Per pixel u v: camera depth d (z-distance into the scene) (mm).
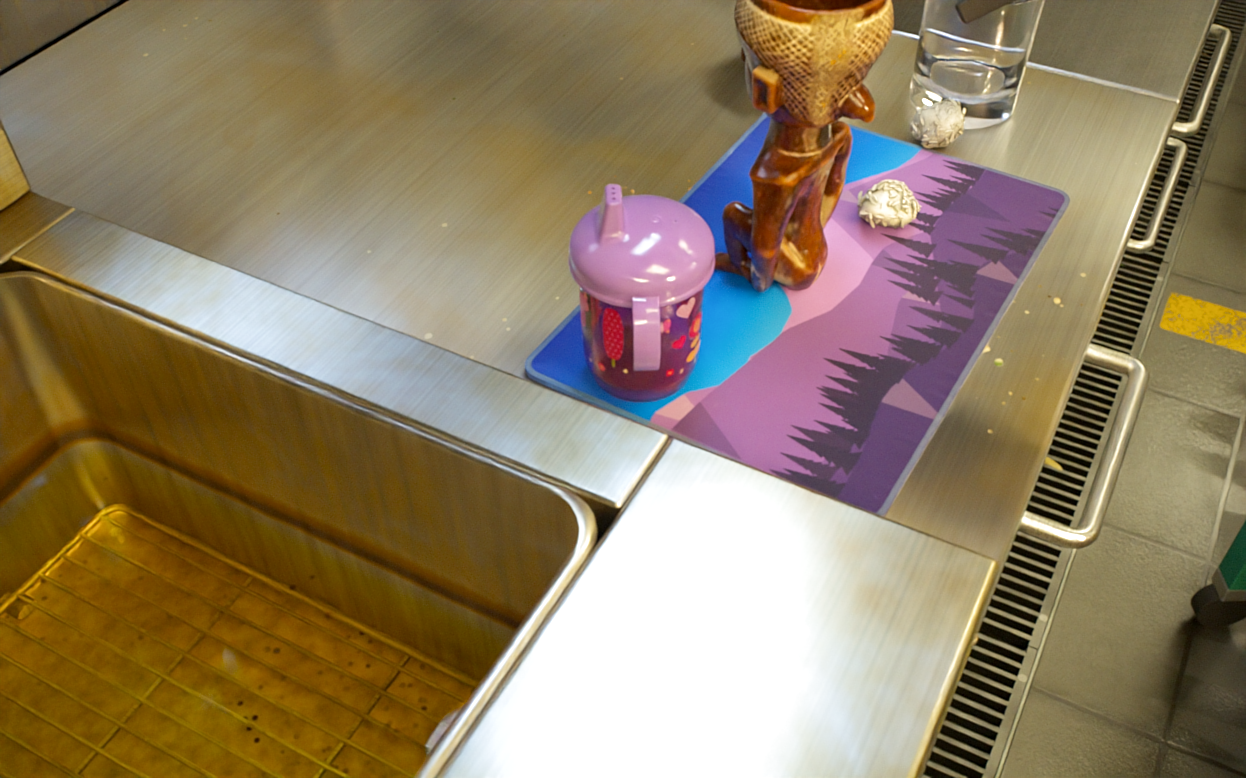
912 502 642
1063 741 1415
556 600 519
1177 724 1429
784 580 522
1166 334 1909
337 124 905
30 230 702
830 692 483
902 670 490
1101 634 1518
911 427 675
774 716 476
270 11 1029
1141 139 881
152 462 757
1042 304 754
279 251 799
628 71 955
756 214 694
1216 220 2115
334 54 978
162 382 677
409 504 631
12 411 717
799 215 716
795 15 606
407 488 621
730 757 464
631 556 532
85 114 918
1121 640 1512
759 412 684
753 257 714
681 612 511
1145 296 1986
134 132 900
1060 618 1536
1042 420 684
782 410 685
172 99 932
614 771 460
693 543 537
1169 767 1391
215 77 954
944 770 1392
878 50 626
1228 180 2198
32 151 884
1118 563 1596
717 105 919
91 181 856
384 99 929
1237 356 1872
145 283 668
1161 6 1020
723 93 931
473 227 815
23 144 890
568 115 911
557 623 508
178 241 807
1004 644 1510
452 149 881
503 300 762
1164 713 1440
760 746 467
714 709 479
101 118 914
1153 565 1593
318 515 692
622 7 1028
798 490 558
